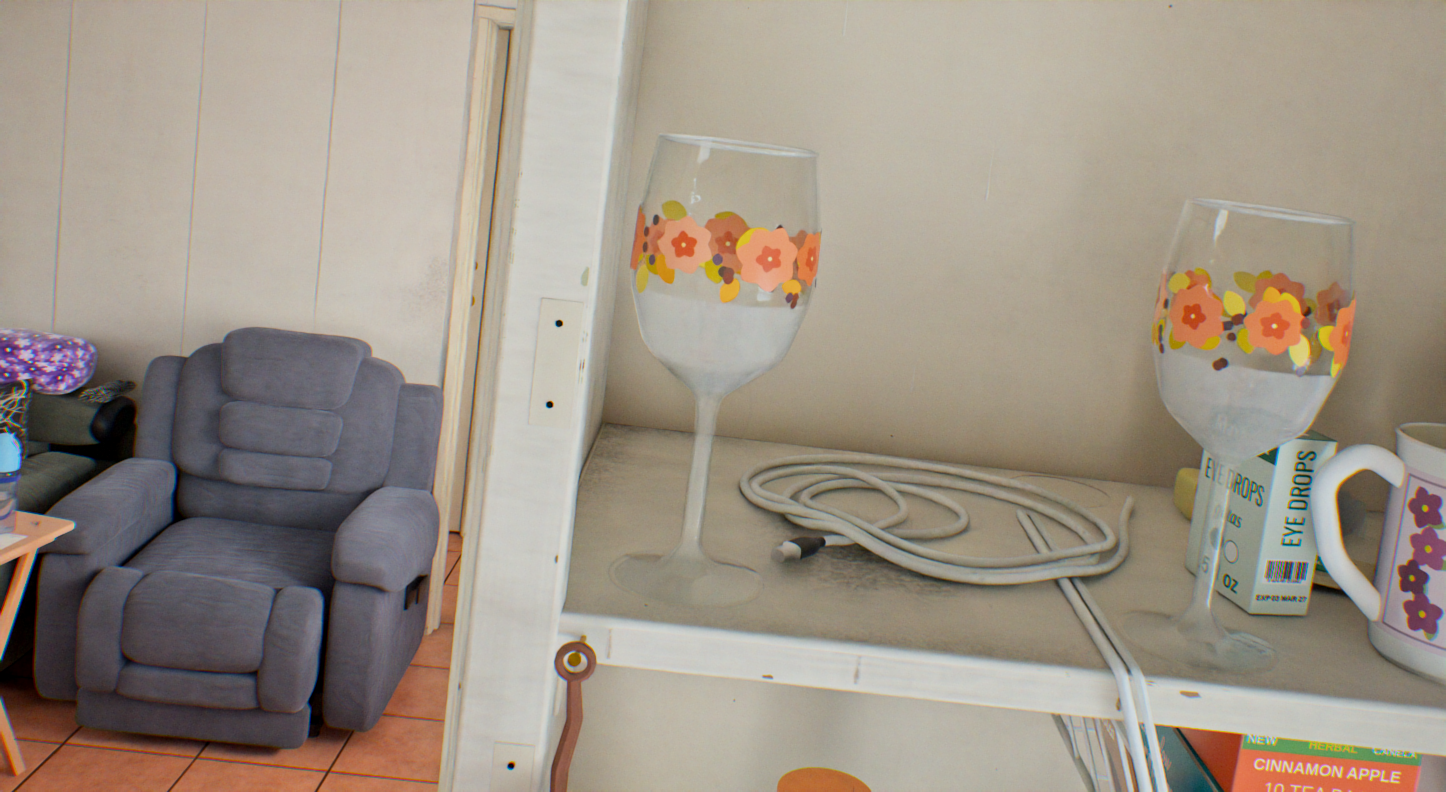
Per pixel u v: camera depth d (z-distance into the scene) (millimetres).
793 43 815
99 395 4158
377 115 4311
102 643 3520
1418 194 833
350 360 4062
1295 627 629
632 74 758
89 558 3624
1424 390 849
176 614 3520
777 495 700
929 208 829
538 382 526
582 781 871
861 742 871
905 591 613
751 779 873
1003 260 834
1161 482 853
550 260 521
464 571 855
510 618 539
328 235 4356
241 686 3544
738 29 813
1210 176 830
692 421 843
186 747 3640
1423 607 583
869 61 817
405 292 4384
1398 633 592
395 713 3965
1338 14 819
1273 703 551
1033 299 837
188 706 3585
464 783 547
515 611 538
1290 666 580
